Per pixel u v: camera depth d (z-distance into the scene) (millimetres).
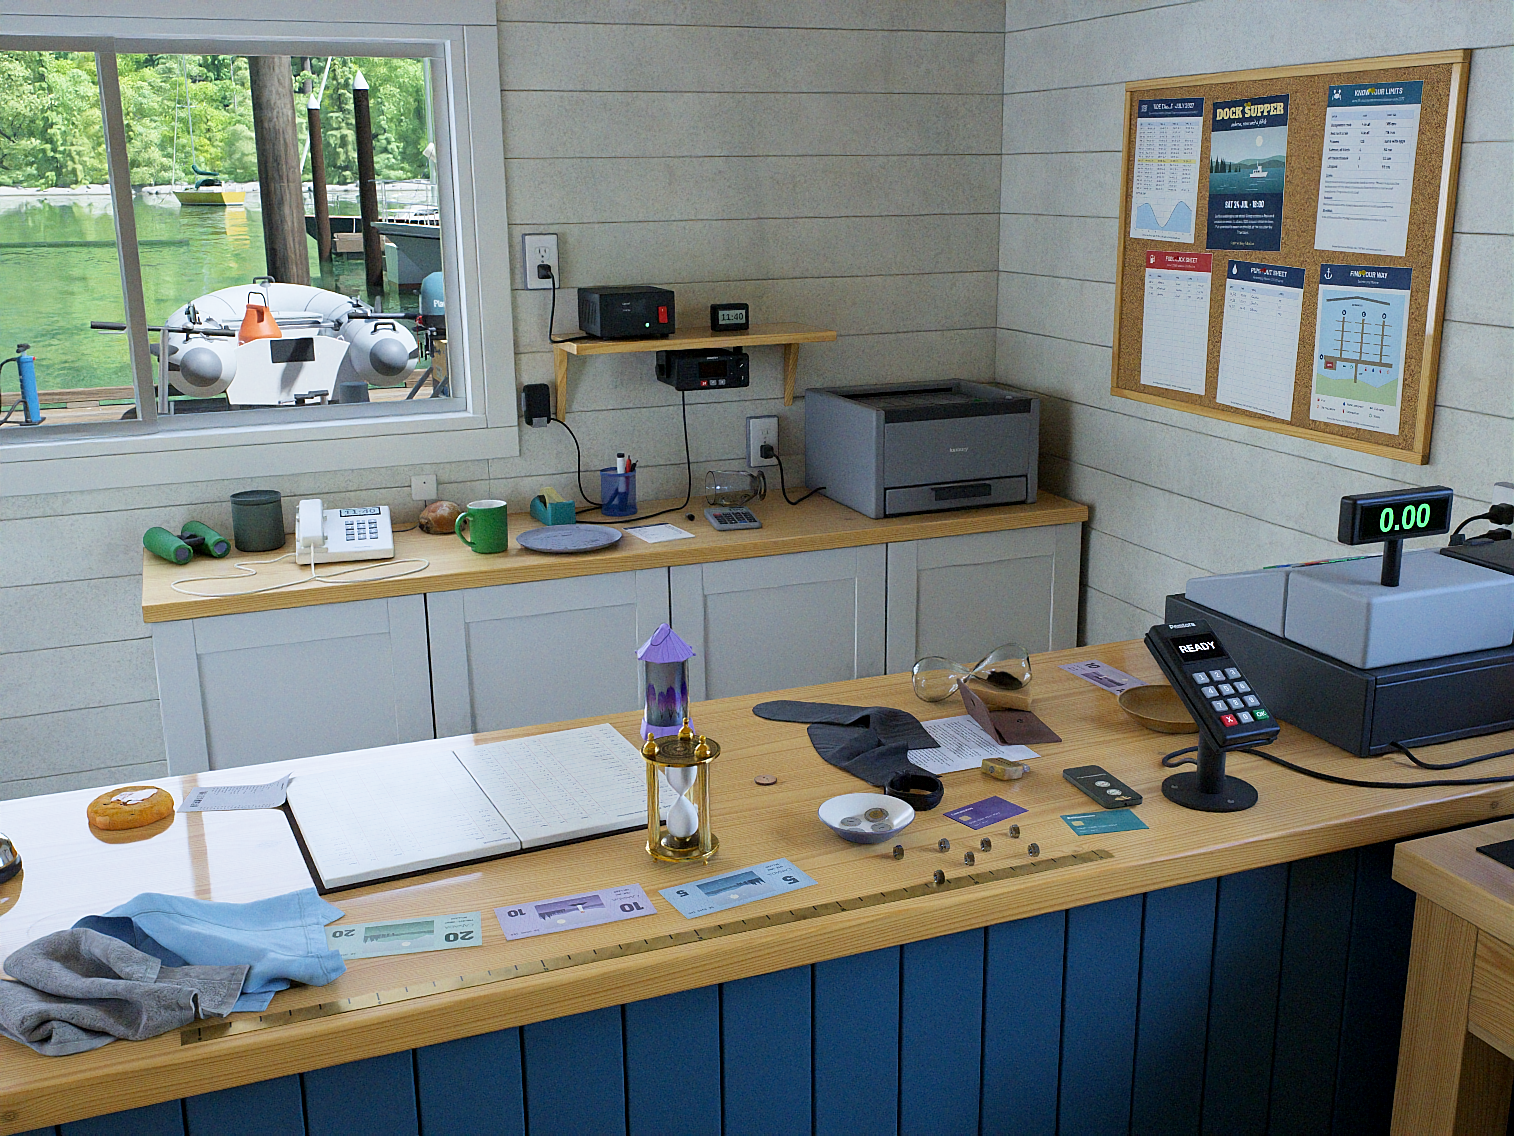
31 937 1476
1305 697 1953
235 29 2991
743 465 3614
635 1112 1486
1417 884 1688
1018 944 1613
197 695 2816
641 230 3387
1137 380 3228
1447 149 2388
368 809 1730
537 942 1455
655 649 1938
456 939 1462
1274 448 2868
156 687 3234
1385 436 2582
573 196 3314
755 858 1627
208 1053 1280
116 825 1713
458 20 3129
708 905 1523
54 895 1562
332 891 1558
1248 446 2937
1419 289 2479
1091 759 1888
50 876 1605
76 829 1719
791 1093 1550
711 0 3323
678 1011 1476
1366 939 1808
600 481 3491
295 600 2821
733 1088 1522
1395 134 2490
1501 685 1933
